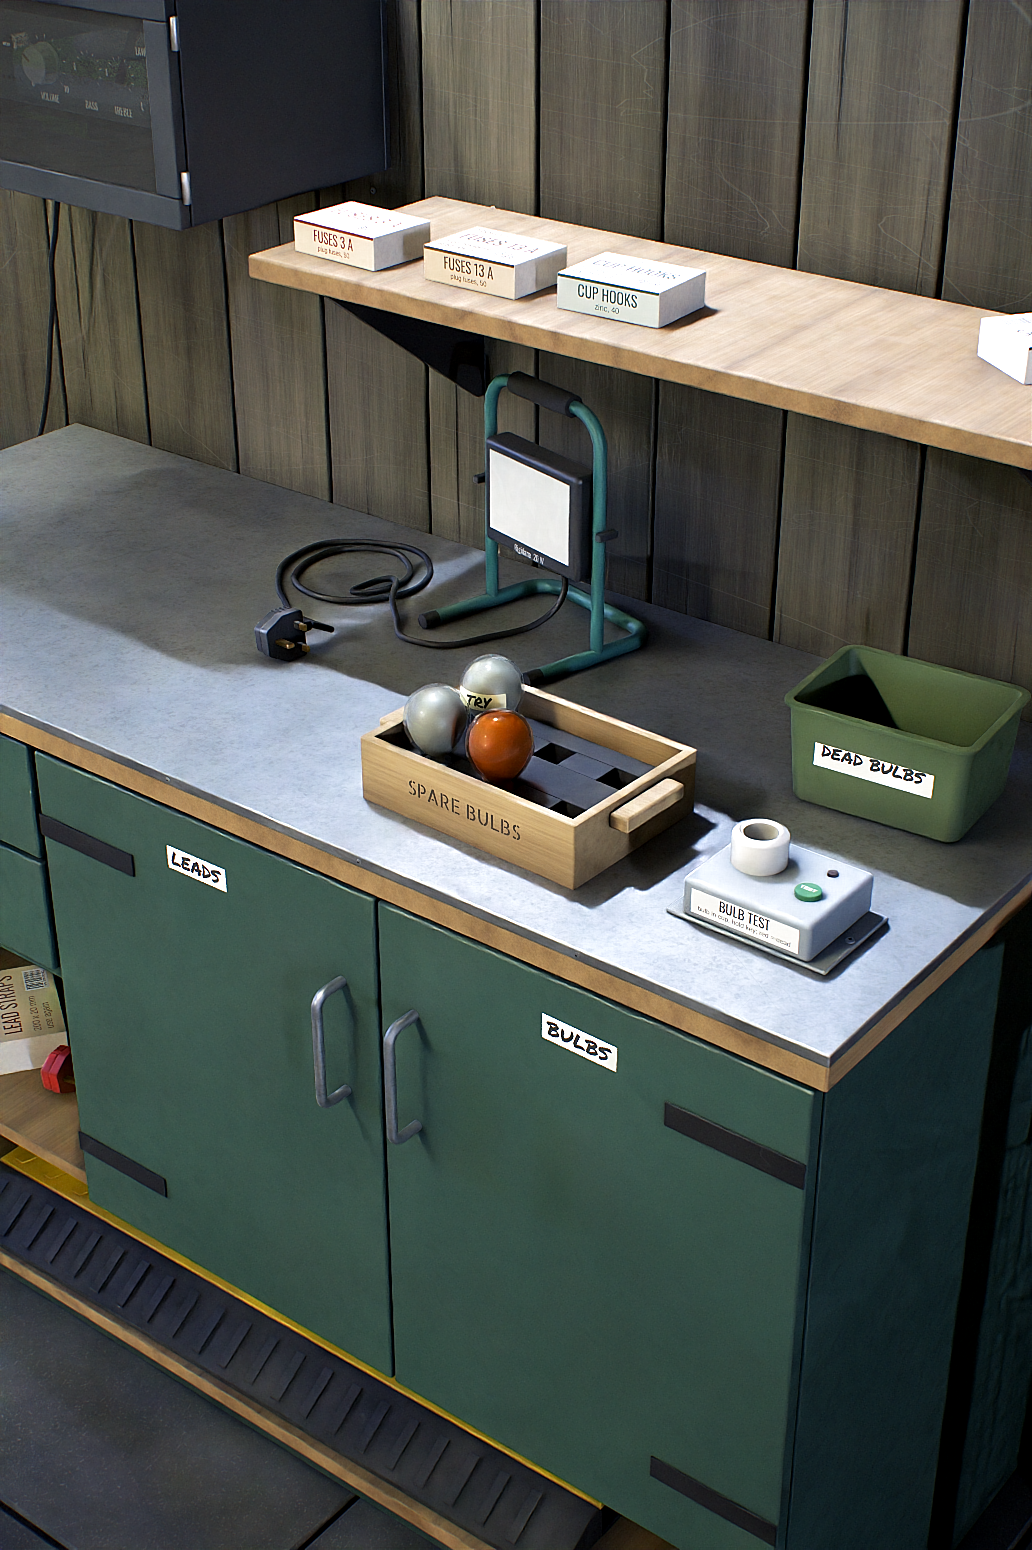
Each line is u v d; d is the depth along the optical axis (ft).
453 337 7.399
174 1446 8.008
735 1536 6.228
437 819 6.176
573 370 7.356
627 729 6.304
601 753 6.350
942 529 6.708
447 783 6.090
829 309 6.313
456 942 5.970
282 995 6.565
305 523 8.148
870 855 6.082
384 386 7.930
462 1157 6.328
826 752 6.195
